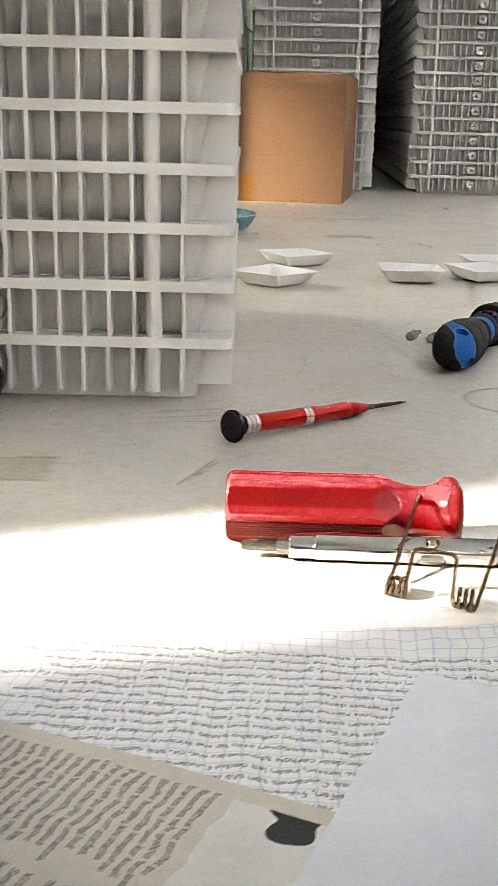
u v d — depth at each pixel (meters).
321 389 0.694
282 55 2.505
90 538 0.443
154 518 0.466
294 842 0.258
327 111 2.110
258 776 0.285
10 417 0.613
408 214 1.972
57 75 0.607
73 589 0.395
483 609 0.388
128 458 0.546
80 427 0.597
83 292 0.626
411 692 0.327
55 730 0.304
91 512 0.471
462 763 0.292
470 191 2.555
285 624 0.373
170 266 0.640
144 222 0.616
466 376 0.740
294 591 0.399
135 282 0.624
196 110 0.598
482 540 0.423
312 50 2.502
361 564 0.424
